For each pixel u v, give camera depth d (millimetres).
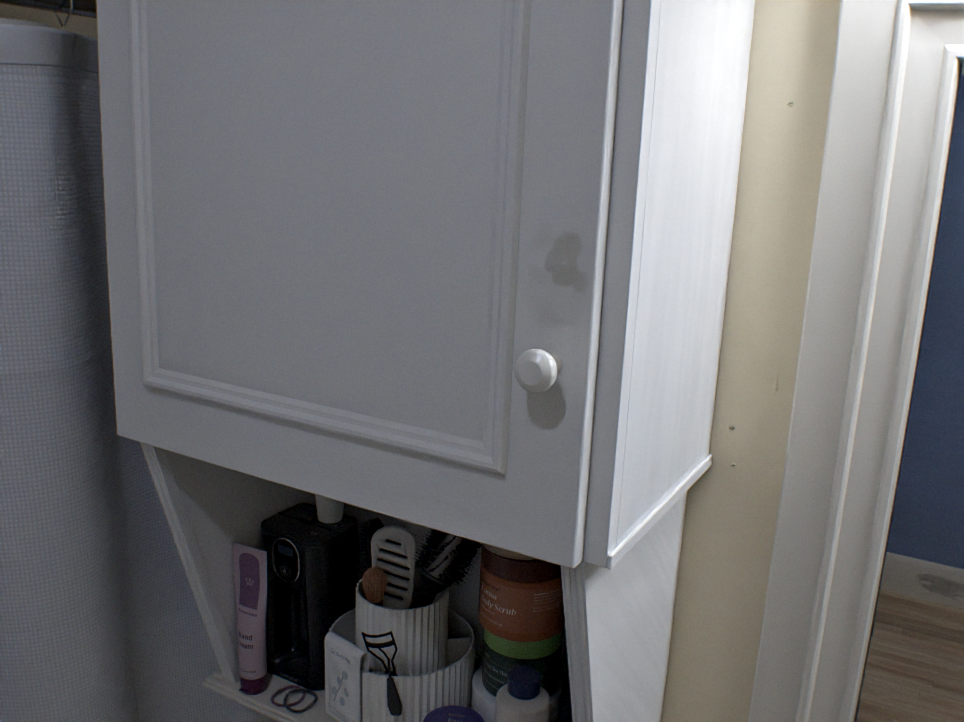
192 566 1002
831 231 795
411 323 697
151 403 883
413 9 644
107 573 1045
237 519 1055
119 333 889
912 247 767
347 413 749
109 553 1051
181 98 779
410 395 711
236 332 797
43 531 961
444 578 1012
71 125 941
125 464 1120
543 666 965
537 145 620
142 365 866
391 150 677
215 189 778
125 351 889
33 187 893
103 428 1039
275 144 734
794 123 817
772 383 872
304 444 786
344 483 771
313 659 1075
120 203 852
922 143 748
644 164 614
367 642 948
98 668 1035
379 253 700
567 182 614
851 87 764
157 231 826
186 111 778
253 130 743
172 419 871
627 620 817
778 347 863
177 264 820
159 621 1203
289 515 1108
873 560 830
